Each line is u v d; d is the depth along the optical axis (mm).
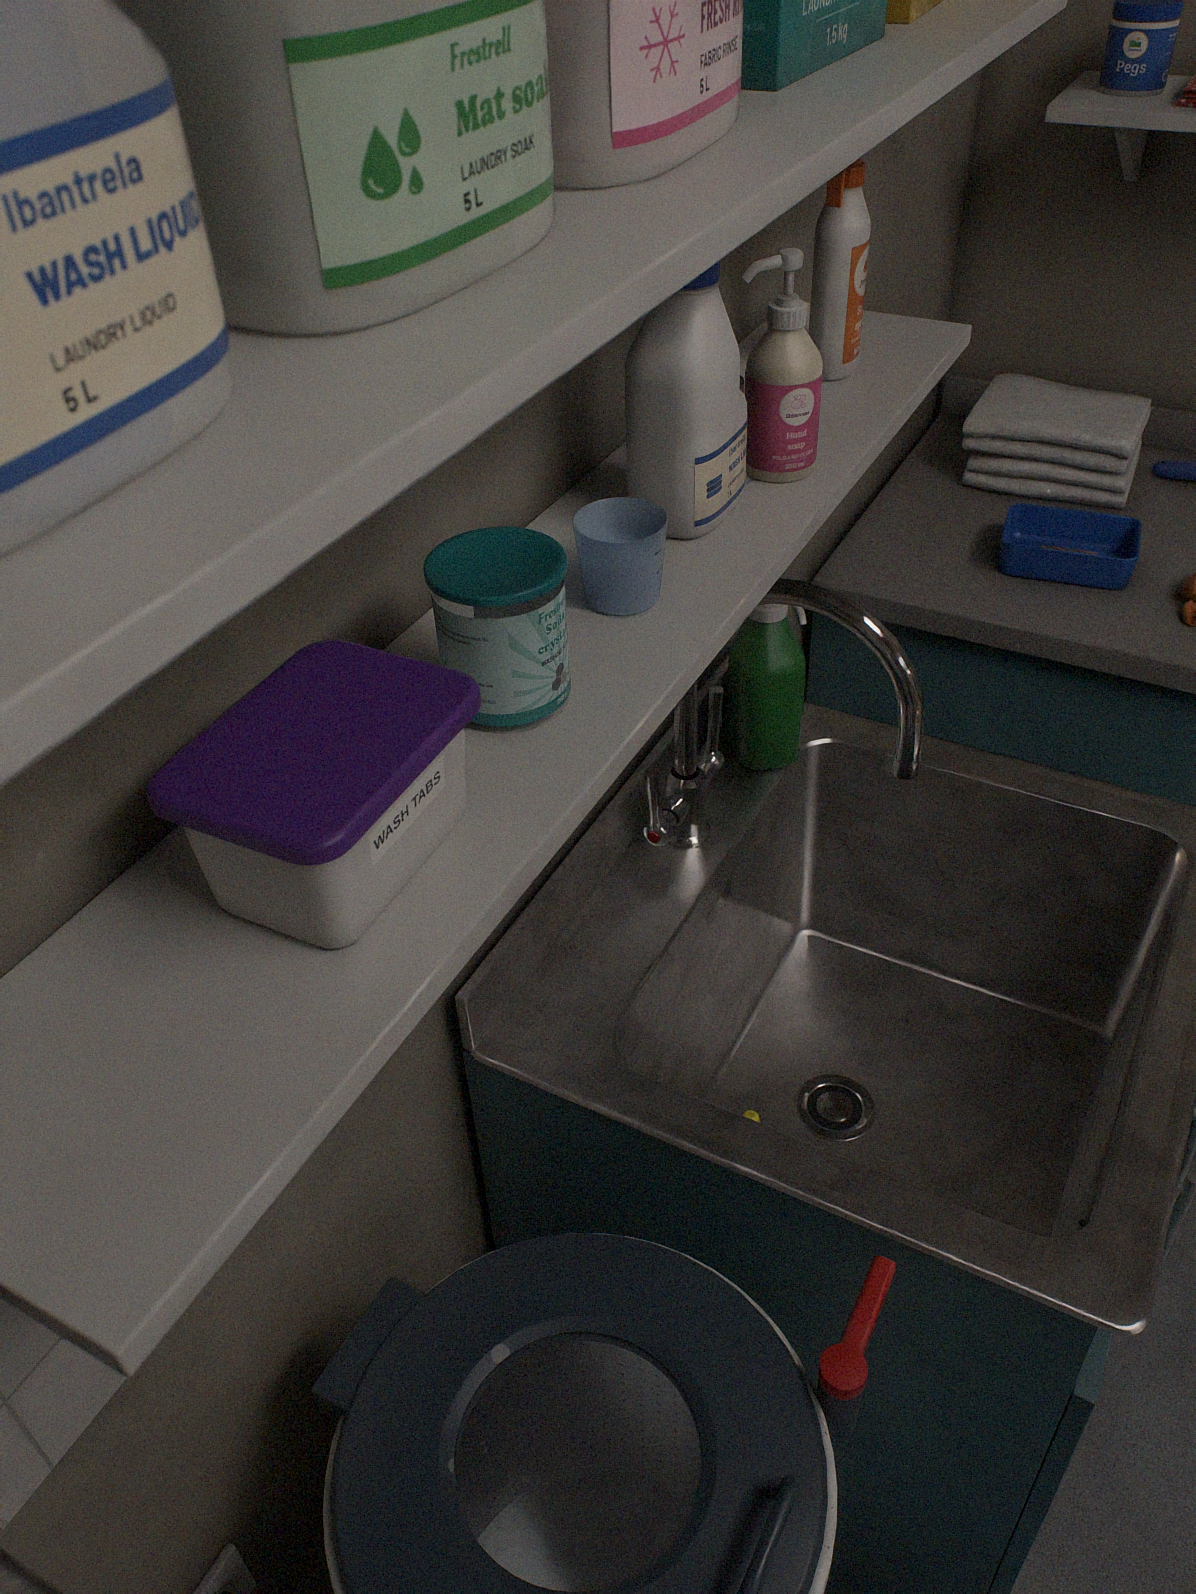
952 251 1925
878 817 1491
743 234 627
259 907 653
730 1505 837
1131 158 1678
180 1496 947
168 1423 905
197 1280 528
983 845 1440
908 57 869
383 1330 947
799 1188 1010
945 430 2030
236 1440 998
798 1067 1474
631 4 596
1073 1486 1648
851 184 1102
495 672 761
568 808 735
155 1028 620
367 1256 1112
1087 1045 1482
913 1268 992
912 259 1749
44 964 656
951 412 2072
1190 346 1870
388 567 854
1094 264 1869
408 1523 838
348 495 409
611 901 1270
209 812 606
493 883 689
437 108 482
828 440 1099
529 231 559
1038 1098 1428
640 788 1313
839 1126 1410
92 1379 800
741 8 692
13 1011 632
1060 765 1693
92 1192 550
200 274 412
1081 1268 950
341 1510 849
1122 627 1573
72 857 673
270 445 423
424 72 471
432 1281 1254
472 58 491
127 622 341
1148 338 1891
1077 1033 1496
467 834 721
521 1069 1112
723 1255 1121
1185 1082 1073
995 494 1856
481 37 492
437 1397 900
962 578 1678
